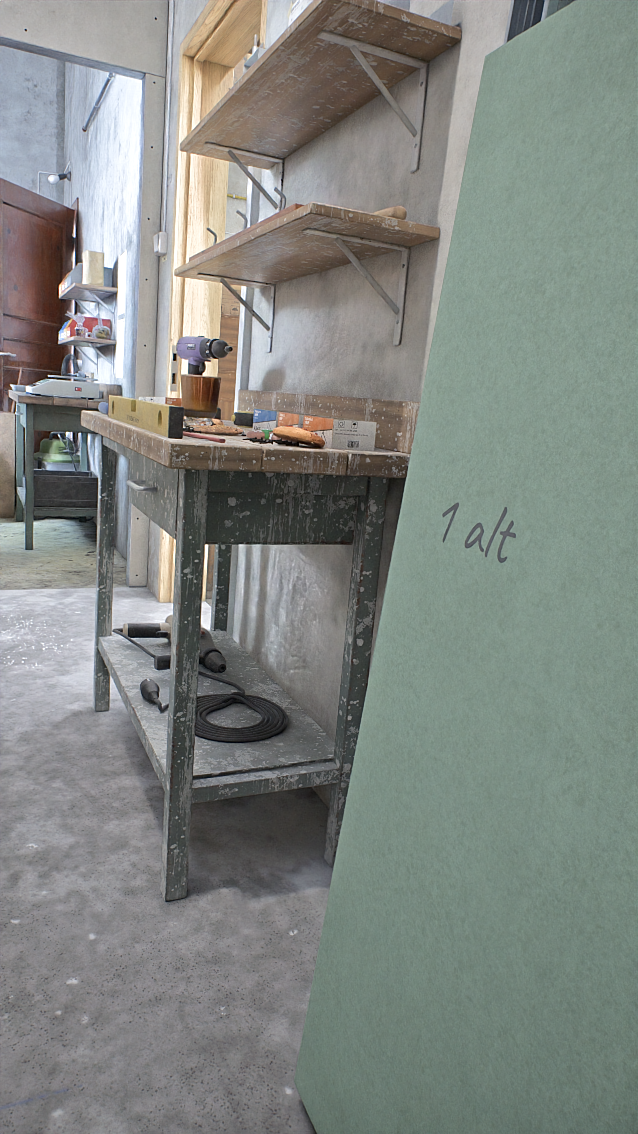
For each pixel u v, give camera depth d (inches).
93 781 69.27
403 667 32.88
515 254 28.19
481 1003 26.69
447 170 50.07
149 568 135.35
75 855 58.28
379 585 59.05
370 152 59.59
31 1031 42.29
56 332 218.25
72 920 51.25
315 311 69.38
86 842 60.03
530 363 26.97
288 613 76.10
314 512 53.37
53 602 123.31
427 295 52.42
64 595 127.82
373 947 33.31
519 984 25.08
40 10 111.33
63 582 135.91
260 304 82.42
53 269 213.33
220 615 87.27
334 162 65.45
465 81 48.16
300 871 58.68
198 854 59.73
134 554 135.05
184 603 49.39
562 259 25.91
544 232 26.84
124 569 149.23
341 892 36.27
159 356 126.41
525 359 27.23
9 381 202.50
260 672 75.58
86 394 155.08
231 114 64.73
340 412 62.25
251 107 62.76
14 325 201.33
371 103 59.36
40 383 152.47
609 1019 21.74
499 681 27.15
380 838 33.49
